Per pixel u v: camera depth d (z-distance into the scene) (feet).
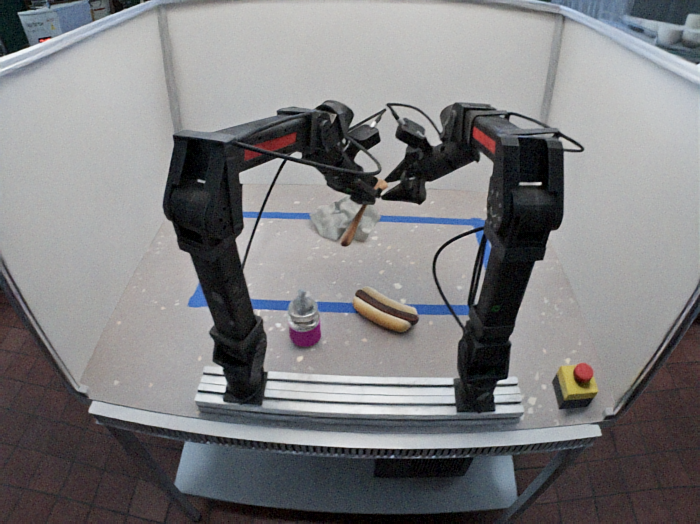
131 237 3.373
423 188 2.603
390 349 2.899
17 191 1.940
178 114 3.997
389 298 3.265
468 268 3.529
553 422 2.418
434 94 3.833
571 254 3.374
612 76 2.552
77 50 2.301
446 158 2.547
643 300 2.276
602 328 2.777
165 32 3.425
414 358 2.840
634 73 2.266
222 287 1.892
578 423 2.394
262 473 4.138
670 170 1.995
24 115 1.920
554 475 3.010
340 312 3.153
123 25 2.799
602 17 6.658
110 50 2.697
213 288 1.925
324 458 4.304
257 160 1.844
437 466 3.937
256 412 2.449
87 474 4.548
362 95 3.877
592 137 2.956
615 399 2.472
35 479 4.383
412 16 3.385
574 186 3.318
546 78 3.630
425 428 2.438
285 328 3.029
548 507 4.389
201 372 2.715
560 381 2.518
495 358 2.192
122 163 3.136
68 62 2.234
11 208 1.901
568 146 3.405
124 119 3.083
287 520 4.396
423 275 3.462
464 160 2.525
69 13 5.328
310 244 3.748
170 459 4.893
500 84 3.719
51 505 4.161
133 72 3.104
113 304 3.093
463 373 2.205
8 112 1.796
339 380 2.550
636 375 2.176
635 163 2.372
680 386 5.560
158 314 3.091
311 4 3.351
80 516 4.107
